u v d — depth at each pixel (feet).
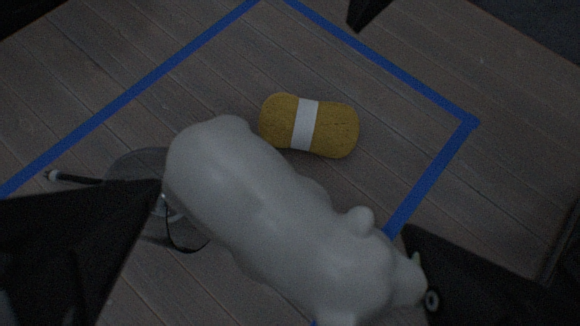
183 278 1.204
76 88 1.493
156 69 1.555
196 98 1.505
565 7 5.495
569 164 1.473
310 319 1.173
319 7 1.766
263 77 1.570
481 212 1.363
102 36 1.616
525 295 0.248
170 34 1.642
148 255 1.229
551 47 5.127
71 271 0.195
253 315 1.169
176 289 1.189
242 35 1.663
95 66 1.545
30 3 1.870
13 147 1.367
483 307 0.238
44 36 1.597
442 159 1.448
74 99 1.471
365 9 0.350
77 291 0.207
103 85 1.507
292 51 1.640
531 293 0.254
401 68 1.634
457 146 1.478
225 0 1.751
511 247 1.312
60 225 0.211
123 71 1.542
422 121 1.520
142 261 1.220
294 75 1.584
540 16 5.381
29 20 1.872
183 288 1.191
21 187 1.304
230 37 1.654
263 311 1.175
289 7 1.755
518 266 1.284
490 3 5.437
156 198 0.339
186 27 1.665
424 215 1.345
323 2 1.782
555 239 1.334
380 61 1.643
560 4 5.517
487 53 1.702
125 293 1.175
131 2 1.711
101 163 1.360
